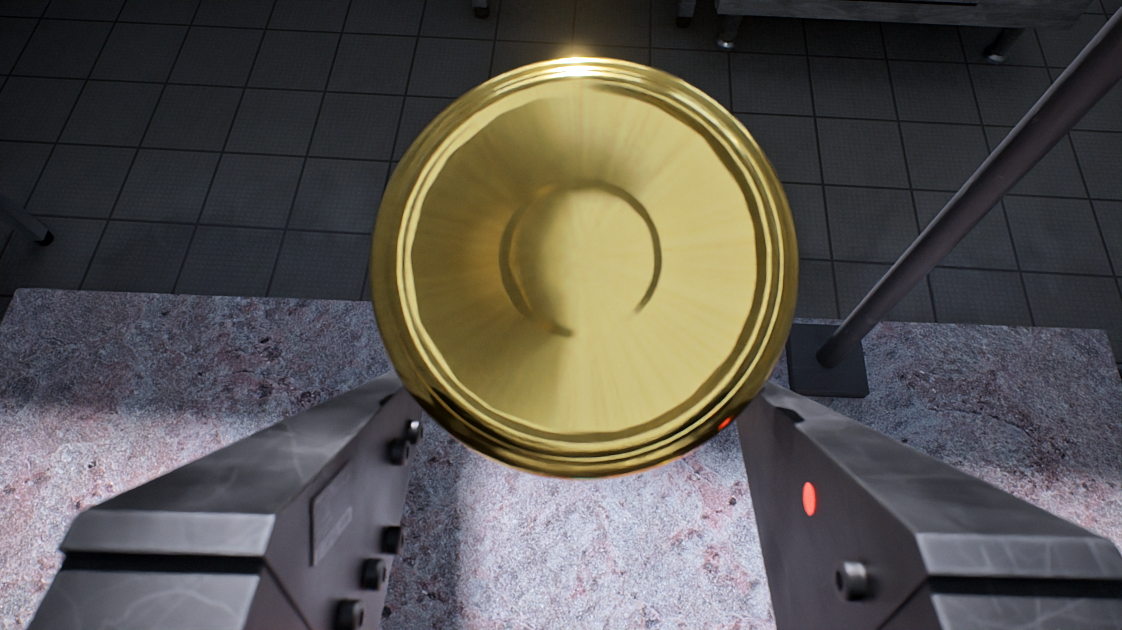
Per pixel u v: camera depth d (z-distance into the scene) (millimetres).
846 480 109
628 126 138
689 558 504
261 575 85
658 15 1827
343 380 564
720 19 1820
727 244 134
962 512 95
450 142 139
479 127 139
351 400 142
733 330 131
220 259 1499
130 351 575
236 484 97
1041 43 1783
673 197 135
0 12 1830
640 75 140
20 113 1679
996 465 534
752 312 131
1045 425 548
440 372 133
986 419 550
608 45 1779
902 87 1717
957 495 101
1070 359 572
